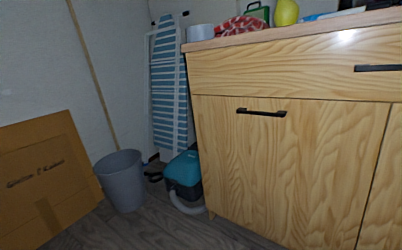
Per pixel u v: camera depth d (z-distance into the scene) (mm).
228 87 602
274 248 778
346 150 463
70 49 1017
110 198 1023
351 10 407
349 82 414
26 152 894
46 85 950
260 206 694
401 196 429
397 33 347
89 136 1150
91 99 1135
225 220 935
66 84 1020
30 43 884
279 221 665
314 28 402
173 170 1067
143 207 1086
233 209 790
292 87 487
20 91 875
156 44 1356
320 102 461
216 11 1034
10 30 826
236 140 656
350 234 530
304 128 505
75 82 1054
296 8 487
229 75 585
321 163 510
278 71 494
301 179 561
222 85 612
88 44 1086
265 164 618
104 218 1043
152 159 1575
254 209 718
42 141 941
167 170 1087
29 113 910
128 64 1308
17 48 851
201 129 739
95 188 1160
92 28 1094
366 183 462
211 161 768
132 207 1056
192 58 647
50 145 966
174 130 1258
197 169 1033
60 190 995
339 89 429
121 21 1231
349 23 367
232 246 807
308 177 545
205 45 576
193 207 1041
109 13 1163
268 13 844
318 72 442
